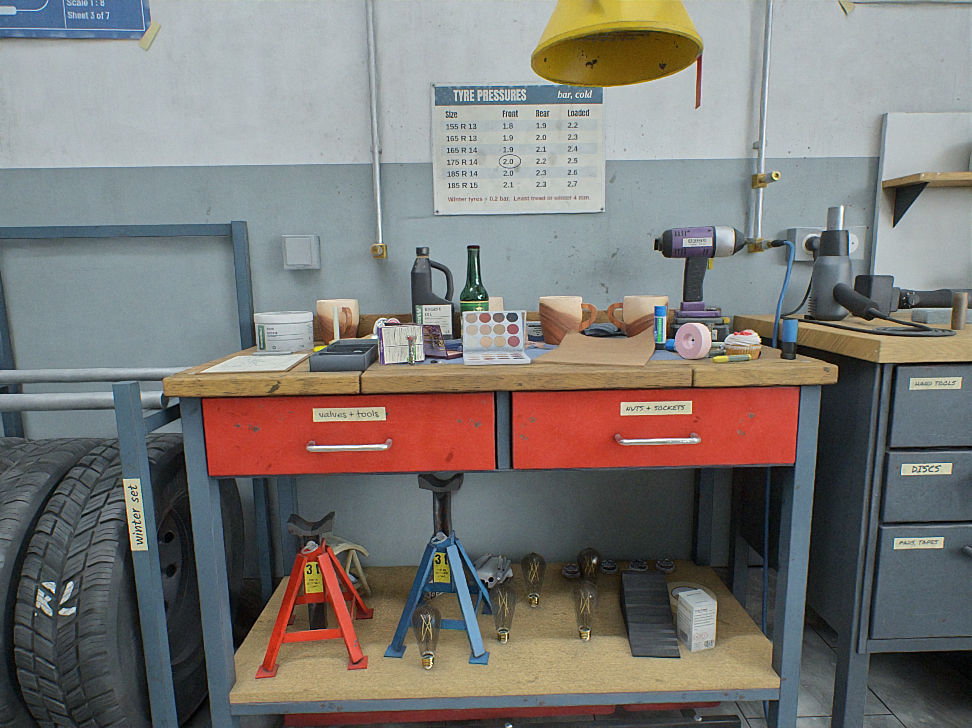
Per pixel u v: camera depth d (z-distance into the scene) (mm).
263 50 1477
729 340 1159
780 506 1416
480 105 1501
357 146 1517
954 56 1510
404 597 1517
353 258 1562
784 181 1551
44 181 1517
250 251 1554
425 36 1479
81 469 1157
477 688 1188
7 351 1552
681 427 1100
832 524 1208
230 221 1541
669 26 936
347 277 1569
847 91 1518
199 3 1457
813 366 1071
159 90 1487
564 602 1482
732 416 1099
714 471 1612
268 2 1460
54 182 1518
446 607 1469
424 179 1533
